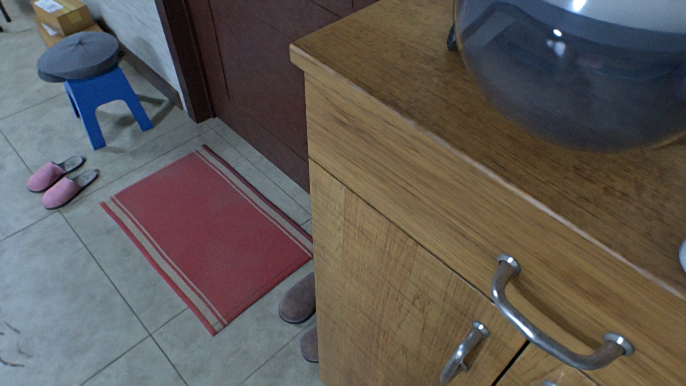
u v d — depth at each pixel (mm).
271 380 1216
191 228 1515
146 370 1224
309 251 1469
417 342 611
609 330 348
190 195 1605
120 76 1645
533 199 323
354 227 567
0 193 1597
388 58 428
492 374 511
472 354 520
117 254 1451
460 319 499
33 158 1707
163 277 1396
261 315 1332
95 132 1703
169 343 1273
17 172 1661
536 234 350
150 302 1350
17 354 1242
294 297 1310
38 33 2241
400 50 437
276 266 1431
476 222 394
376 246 551
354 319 739
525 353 444
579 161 348
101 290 1370
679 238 304
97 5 2015
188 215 1549
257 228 1522
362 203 520
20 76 2020
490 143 358
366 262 595
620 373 364
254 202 1592
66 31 1927
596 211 317
